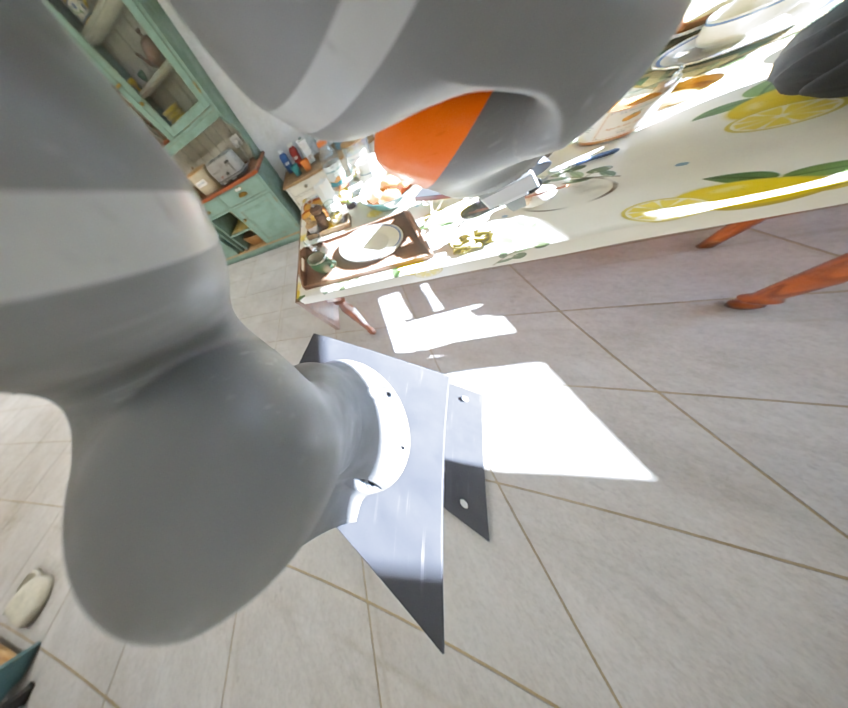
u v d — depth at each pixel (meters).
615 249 1.055
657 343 0.852
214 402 0.152
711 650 0.631
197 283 0.109
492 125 0.198
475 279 1.214
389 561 0.354
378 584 0.829
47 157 0.067
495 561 0.755
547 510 0.757
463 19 0.125
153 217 0.087
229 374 0.171
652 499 0.714
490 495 0.806
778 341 0.790
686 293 0.902
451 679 0.723
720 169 0.458
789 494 0.675
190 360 0.184
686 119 0.538
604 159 0.555
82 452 0.160
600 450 0.773
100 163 0.075
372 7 0.110
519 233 0.527
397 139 0.228
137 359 0.143
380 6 0.111
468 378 0.976
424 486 0.369
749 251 0.920
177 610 0.126
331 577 0.883
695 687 0.625
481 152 0.214
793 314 0.812
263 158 2.003
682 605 0.654
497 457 0.836
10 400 3.202
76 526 0.137
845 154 0.415
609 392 0.825
